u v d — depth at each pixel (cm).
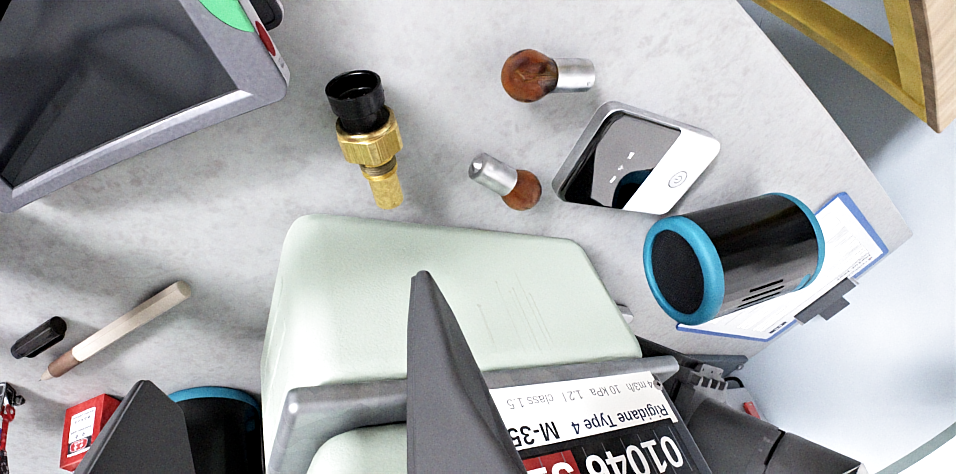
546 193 28.2
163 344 27.3
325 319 18.6
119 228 20.3
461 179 25.1
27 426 28.9
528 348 22.2
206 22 12.8
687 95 25.7
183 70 14.0
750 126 29.5
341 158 21.6
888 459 59.6
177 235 21.7
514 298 24.3
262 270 25.4
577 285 27.5
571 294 26.7
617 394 19.6
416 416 5.3
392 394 16.8
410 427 5.3
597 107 24.3
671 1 20.7
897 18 27.3
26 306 21.4
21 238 18.5
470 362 7.6
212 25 12.9
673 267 33.2
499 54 20.2
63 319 23.0
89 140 15.0
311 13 16.4
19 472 33.3
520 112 23.0
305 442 16.8
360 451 15.8
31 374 25.2
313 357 17.4
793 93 28.4
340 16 16.9
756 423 28.8
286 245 21.9
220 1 12.4
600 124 23.9
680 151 27.0
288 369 18.7
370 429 16.8
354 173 22.5
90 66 13.0
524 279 25.7
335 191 23.0
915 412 58.0
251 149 19.8
